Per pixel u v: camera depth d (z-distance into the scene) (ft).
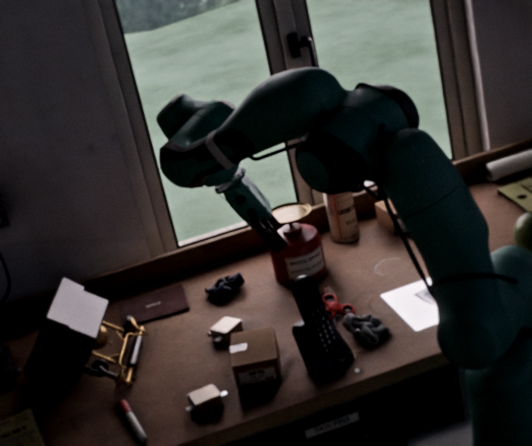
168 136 6.264
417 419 6.340
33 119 7.359
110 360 6.489
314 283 6.082
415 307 6.621
